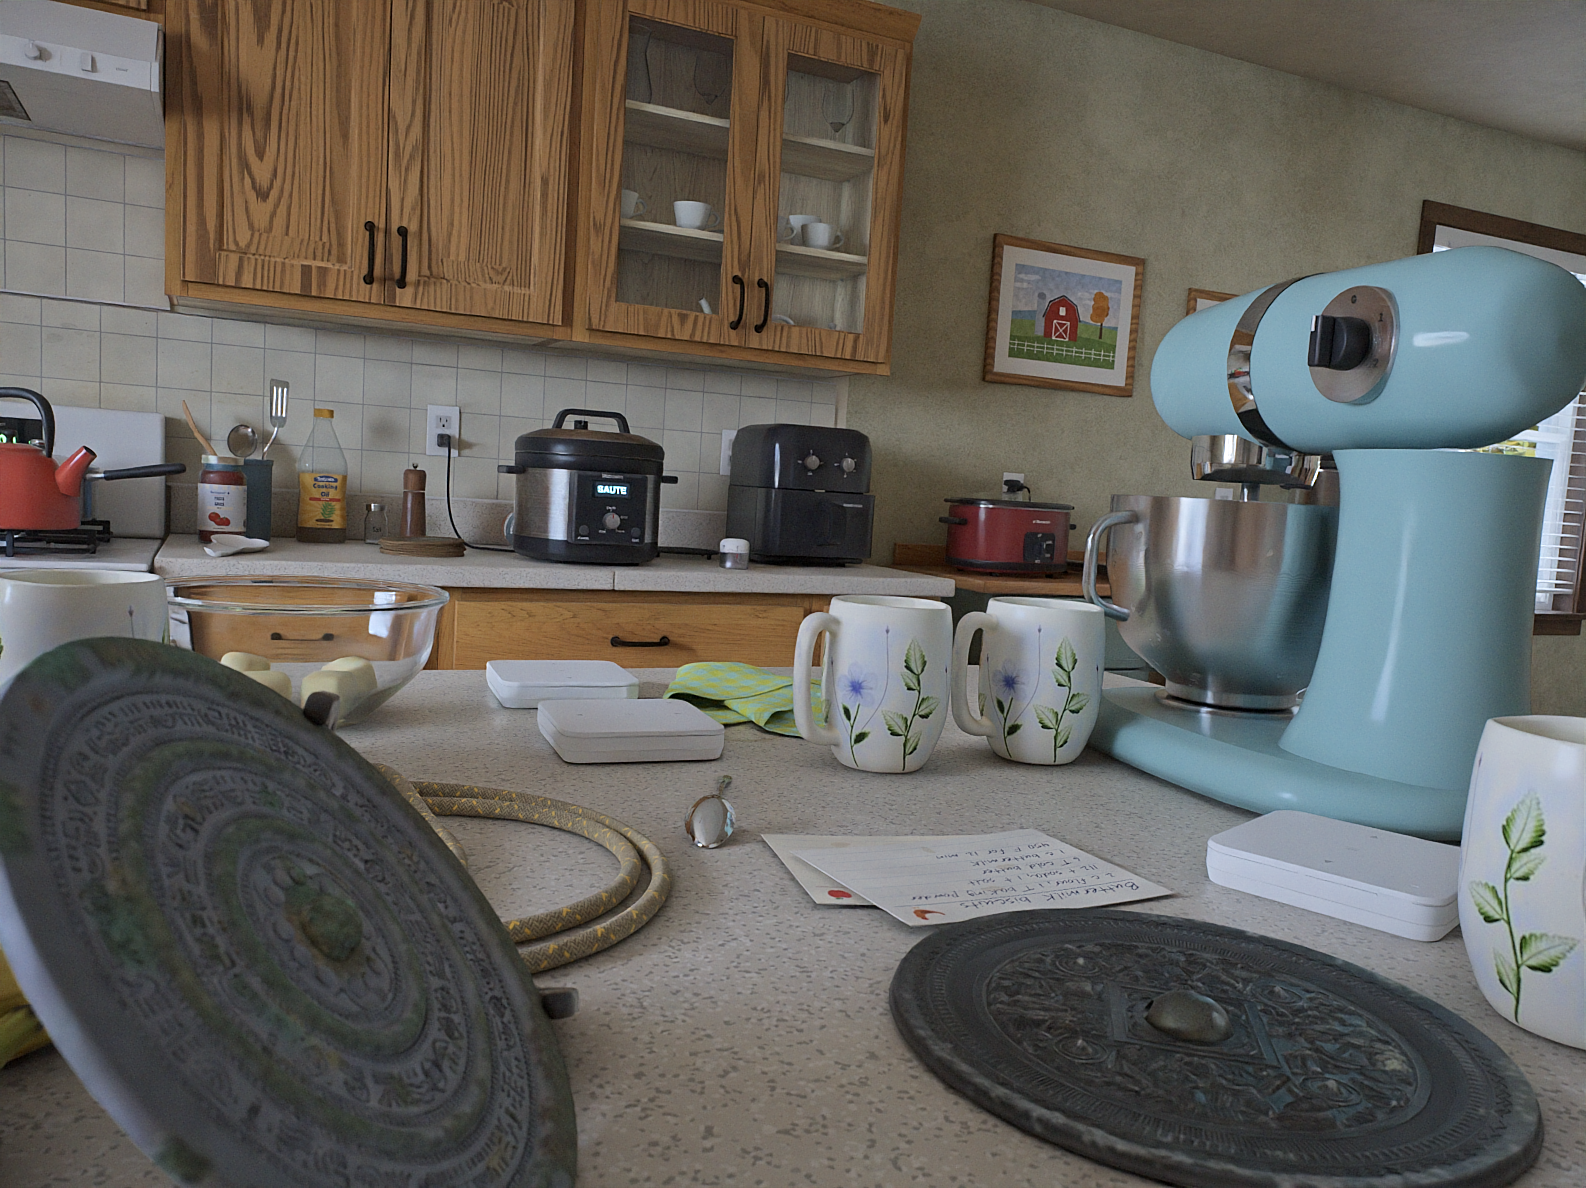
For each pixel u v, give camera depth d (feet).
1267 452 2.798
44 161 7.720
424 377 8.838
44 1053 1.179
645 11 8.190
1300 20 10.764
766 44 8.580
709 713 3.013
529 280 8.084
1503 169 13.518
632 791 2.274
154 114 7.182
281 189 7.373
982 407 10.962
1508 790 1.426
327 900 0.947
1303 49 11.421
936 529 10.899
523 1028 1.128
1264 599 2.666
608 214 8.234
